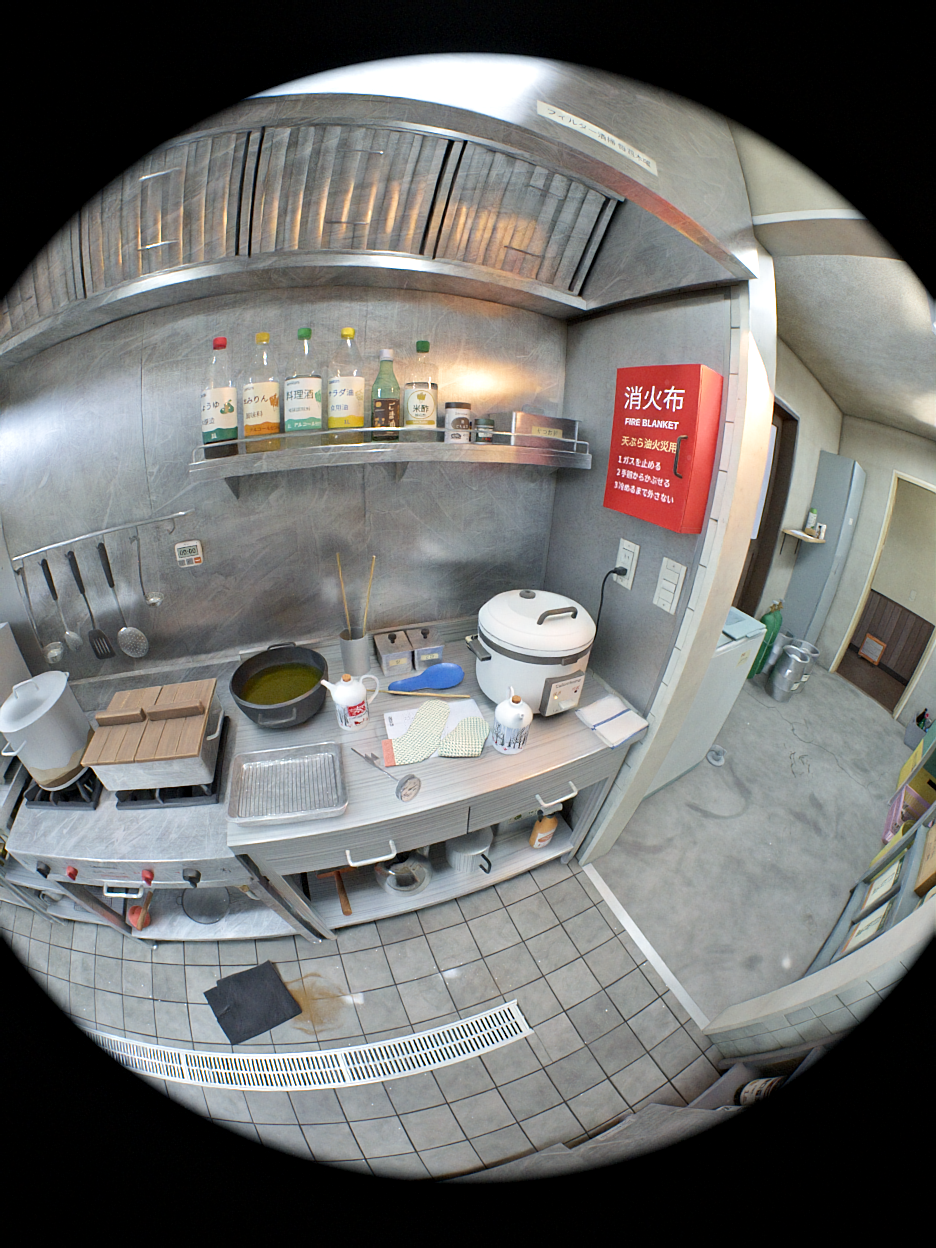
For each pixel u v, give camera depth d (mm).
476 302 755
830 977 267
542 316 829
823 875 892
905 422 1136
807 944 642
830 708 1961
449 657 1123
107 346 430
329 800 635
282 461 628
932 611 1730
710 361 522
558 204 492
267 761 678
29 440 406
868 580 1950
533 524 1144
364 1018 656
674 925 924
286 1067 447
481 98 111
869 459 1695
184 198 239
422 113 126
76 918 493
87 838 420
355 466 863
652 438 640
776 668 2125
